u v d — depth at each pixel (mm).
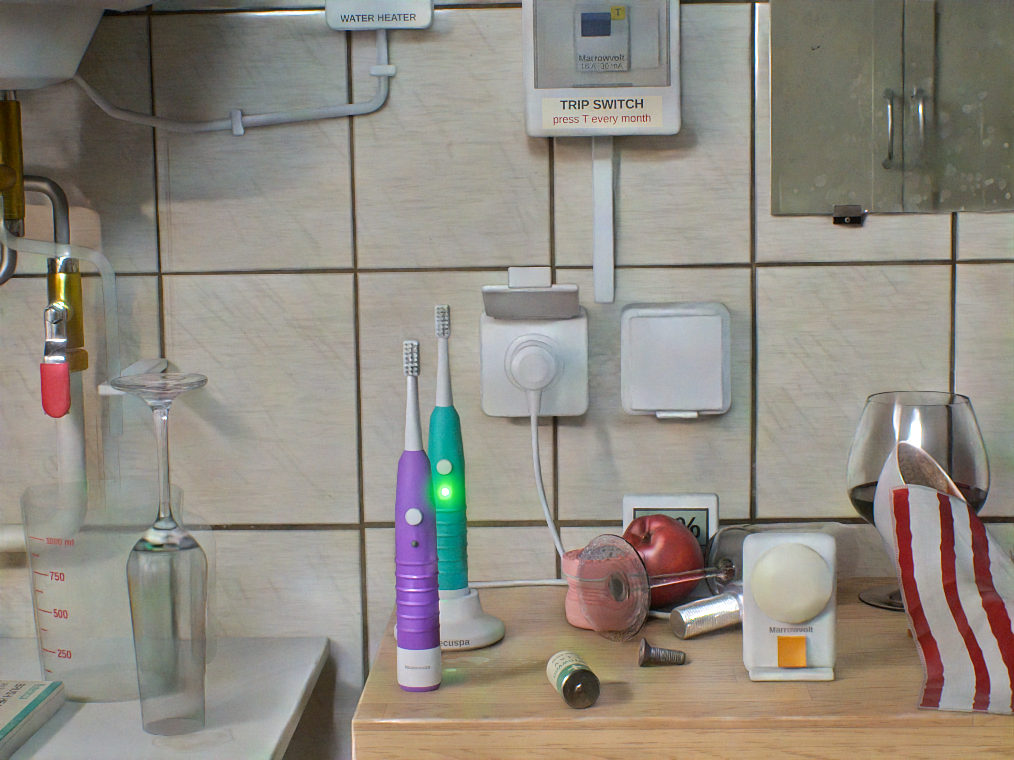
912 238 1672
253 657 1670
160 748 1442
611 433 1704
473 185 1682
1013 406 1688
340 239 1691
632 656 1484
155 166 1691
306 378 1708
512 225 1685
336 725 1746
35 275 1707
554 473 1712
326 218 1689
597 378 1699
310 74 1675
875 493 1520
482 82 1670
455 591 1523
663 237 1681
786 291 1682
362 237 1691
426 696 1396
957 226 1670
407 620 1399
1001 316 1679
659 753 1343
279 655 1675
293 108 1679
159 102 1683
